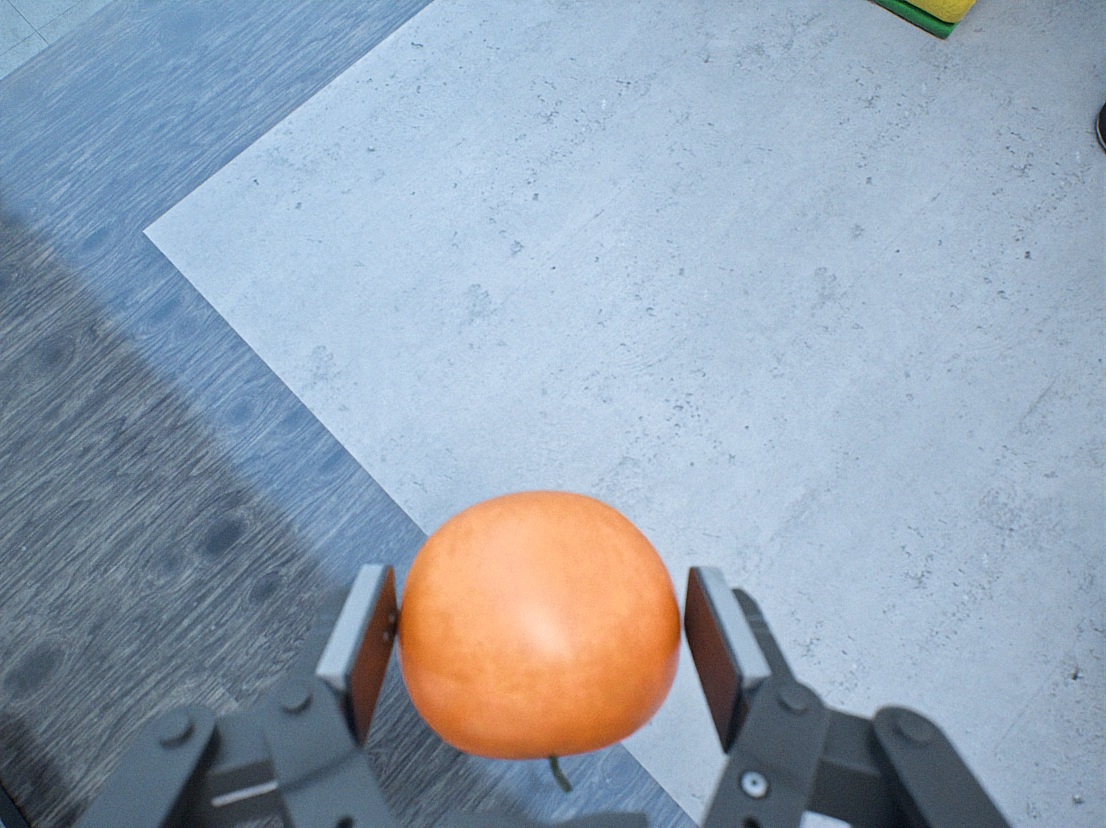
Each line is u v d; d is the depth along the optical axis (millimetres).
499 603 131
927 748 100
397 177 348
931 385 313
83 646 289
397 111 358
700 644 140
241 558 298
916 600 288
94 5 1275
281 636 289
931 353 317
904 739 101
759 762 97
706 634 136
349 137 355
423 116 357
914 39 366
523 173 347
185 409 317
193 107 362
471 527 147
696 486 302
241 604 292
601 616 133
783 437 308
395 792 272
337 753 98
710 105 356
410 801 271
